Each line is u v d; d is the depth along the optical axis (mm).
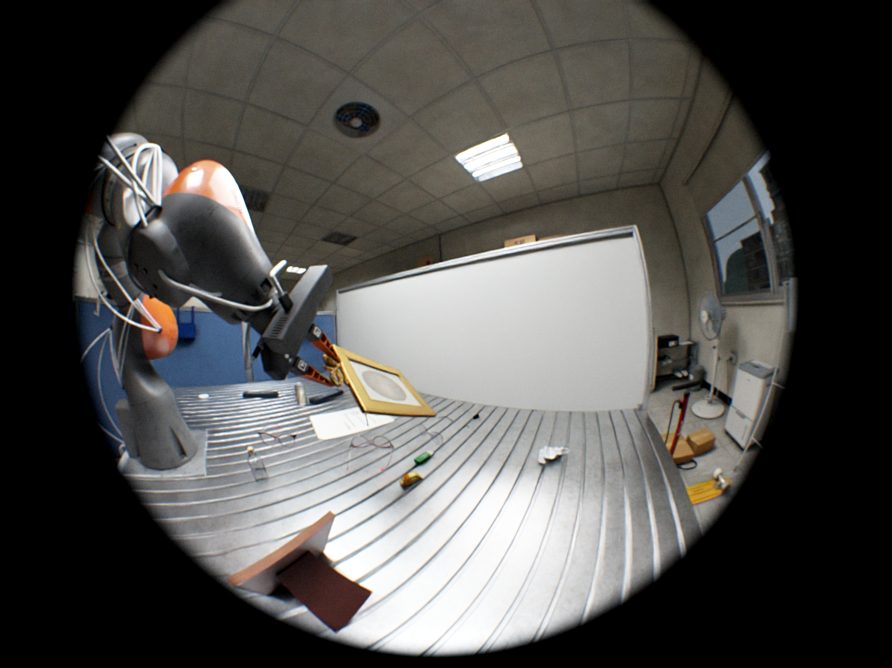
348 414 728
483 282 864
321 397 838
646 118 768
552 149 1551
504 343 790
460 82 951
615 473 234
